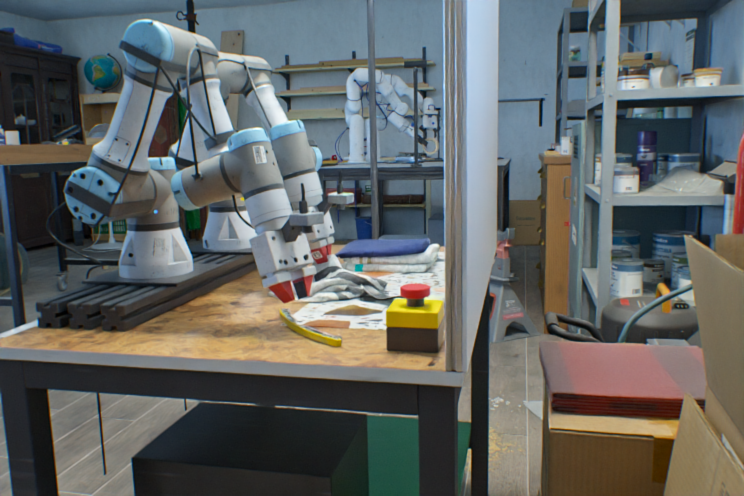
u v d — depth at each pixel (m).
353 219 6.950
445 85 0.717
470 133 0.761
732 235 0.722
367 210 6.898
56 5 6.633
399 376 0.783
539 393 2.559
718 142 2.309
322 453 1.091
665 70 2.106
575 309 2.781
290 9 6.752
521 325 3.518
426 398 0.790
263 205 0.939
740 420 0.597
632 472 0.824
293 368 0.813
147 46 0.947
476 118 0.860
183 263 1.162
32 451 0.941
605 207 2.030
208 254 1.417
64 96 7.519
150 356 0.858
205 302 1.146
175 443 1.142
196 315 1.057
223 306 1.114
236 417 1.246
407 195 6.415
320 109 6.656
